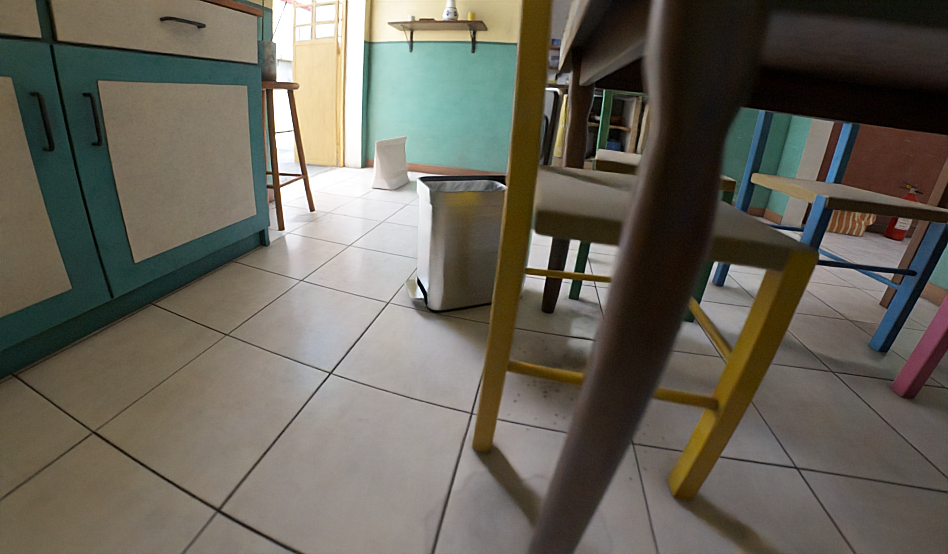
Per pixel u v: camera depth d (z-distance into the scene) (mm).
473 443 530
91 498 378
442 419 599
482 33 2379
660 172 185
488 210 900
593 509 267
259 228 1193
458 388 679
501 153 2592
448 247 892
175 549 344
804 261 312
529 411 623
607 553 378
